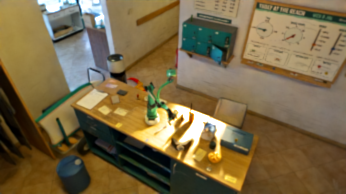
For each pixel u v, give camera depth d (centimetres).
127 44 435.9
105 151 289.3
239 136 197.1
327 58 259.5
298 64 280.3
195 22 307.5
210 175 176.8
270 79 313.3
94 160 290.8
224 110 261.5
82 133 295.9
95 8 770.3
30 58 278.9
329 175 279.6
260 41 289.0
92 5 788.5
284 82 305.0
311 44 260.1
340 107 284.7
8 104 211.1
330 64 261.4
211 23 305.7
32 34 271.0
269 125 345.6
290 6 248.8
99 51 436.9
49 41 293.1
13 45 256.6
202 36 302.9
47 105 324.0
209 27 294.3
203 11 308.7
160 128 215.1
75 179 239.3
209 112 366.3
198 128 216.0
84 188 257.4
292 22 257.6
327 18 238.2
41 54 289.6
